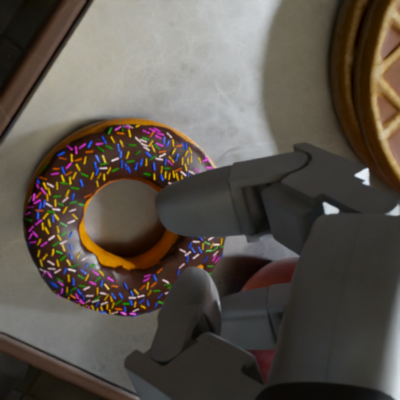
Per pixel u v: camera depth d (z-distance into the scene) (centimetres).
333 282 16.5
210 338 20.8
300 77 35.8
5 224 34.2
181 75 34.2
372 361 14.8
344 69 34.4
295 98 36.1
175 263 33.8
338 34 34.5
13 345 36.5
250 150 36.4
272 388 15.1
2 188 33.6
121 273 33.6
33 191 31.5
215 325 22.8
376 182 39.0
